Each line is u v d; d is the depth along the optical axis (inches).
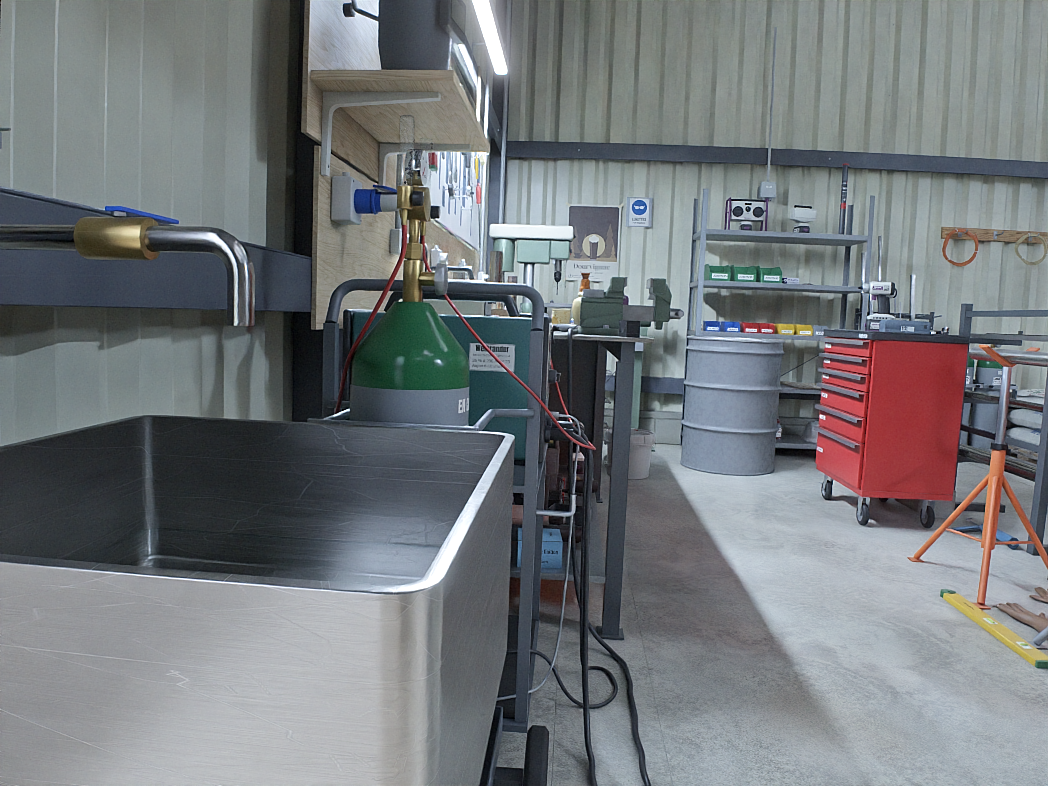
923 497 136.46
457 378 48.08
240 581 15.34
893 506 157.10
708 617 94.11
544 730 52.68
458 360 48.22
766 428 185.39
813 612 96.60
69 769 16.10
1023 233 217.90
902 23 215.24
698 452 189.10
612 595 86.64
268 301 54.92
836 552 123.24
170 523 38.27
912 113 219.16
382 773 15.52
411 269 48.81
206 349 54.73
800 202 222.97
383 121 71.73
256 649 15.43
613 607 86.78
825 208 222.51
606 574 86.44
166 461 37.94
